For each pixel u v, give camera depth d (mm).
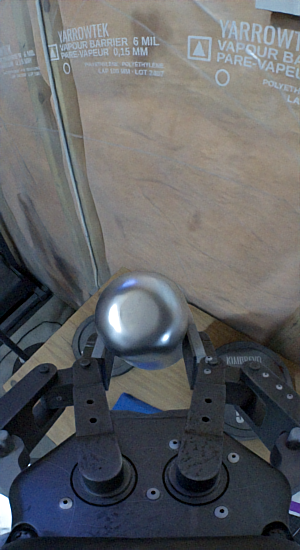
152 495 54
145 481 59
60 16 333
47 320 1484
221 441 63
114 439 66
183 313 109
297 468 61
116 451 62
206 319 589
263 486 53
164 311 105
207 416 76
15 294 1391
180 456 60
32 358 541
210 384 92
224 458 65
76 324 595
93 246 810
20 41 392
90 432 71
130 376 513
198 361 120
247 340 548
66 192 713
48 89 496
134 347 104
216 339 556
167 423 81
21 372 520
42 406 110
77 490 56
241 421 414
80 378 104
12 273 1401
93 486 54
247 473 59
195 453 60
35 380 101
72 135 524
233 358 495
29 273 1717
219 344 547
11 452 72
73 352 537
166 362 170
